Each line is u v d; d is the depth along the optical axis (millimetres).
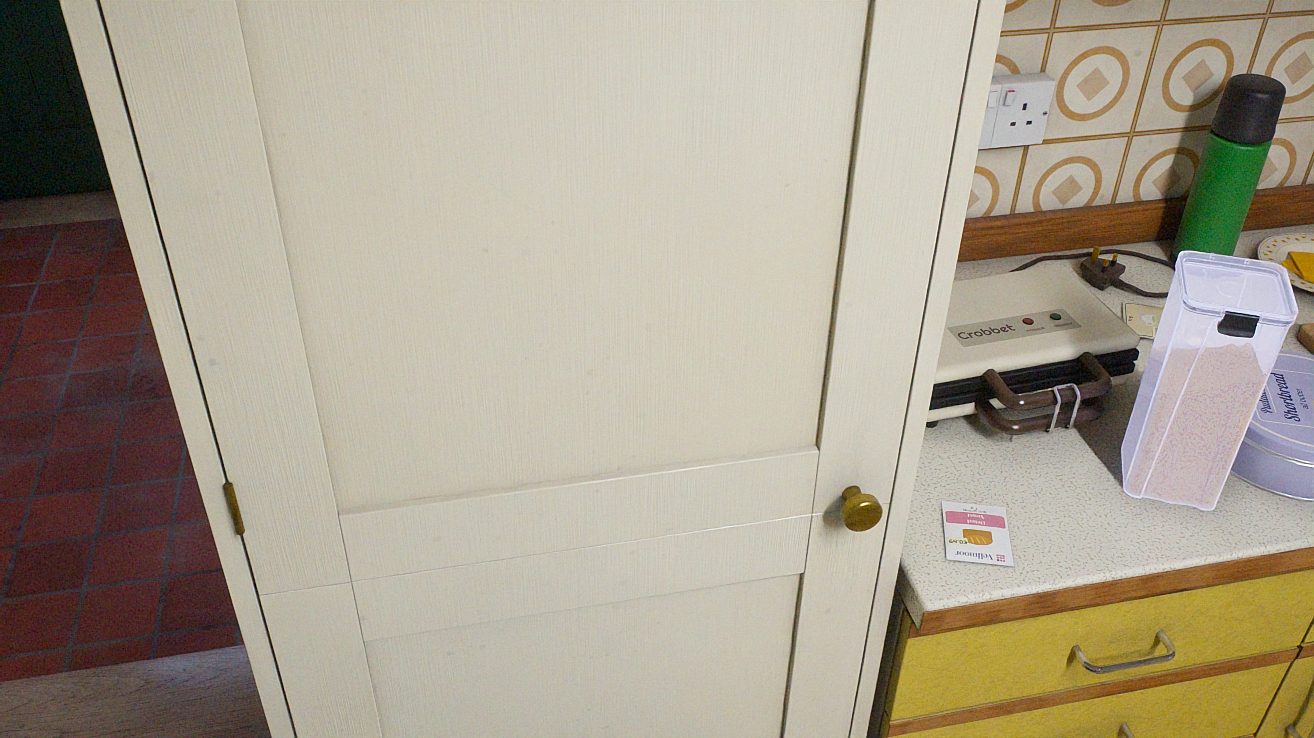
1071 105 1528
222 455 886
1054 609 1156
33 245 3376
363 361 874
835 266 918
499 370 906
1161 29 1491
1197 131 1597
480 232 833
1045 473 1267
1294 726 1443
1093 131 1559
